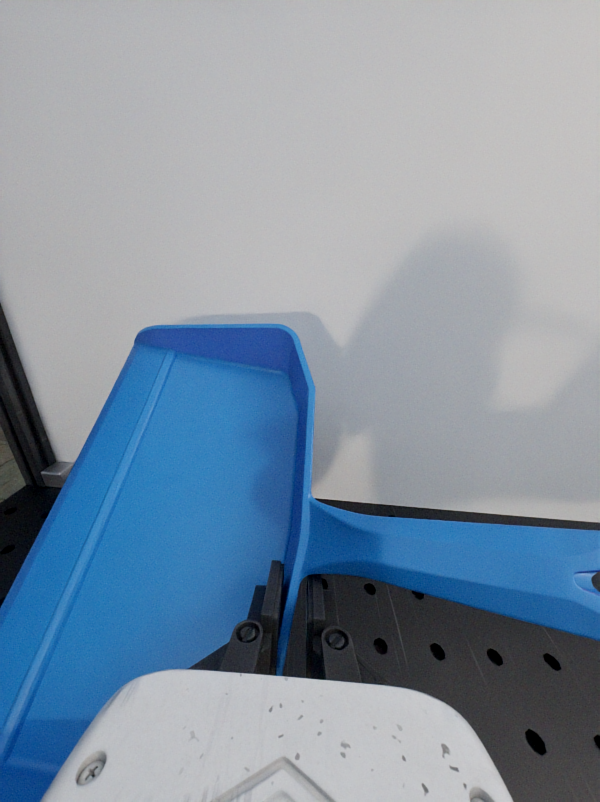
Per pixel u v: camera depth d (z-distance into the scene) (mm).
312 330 305
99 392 354
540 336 291
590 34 201
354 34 210
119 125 243
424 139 233
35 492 378
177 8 210
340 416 345
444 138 232
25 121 245
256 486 196
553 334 290
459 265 270
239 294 294
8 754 137
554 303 278
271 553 176
